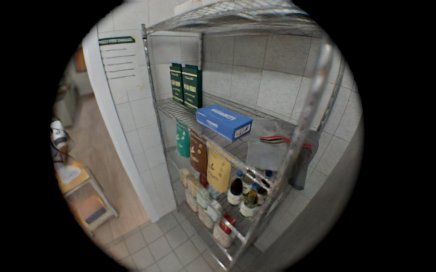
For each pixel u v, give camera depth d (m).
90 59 0.593
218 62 0.876
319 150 0.584
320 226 0.233
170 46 0.838
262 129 0.574
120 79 0.741
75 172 1.103
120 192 1.806
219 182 0.743
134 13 0.627
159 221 1.509
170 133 1.137
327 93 0.489
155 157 1.142
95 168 2.155
